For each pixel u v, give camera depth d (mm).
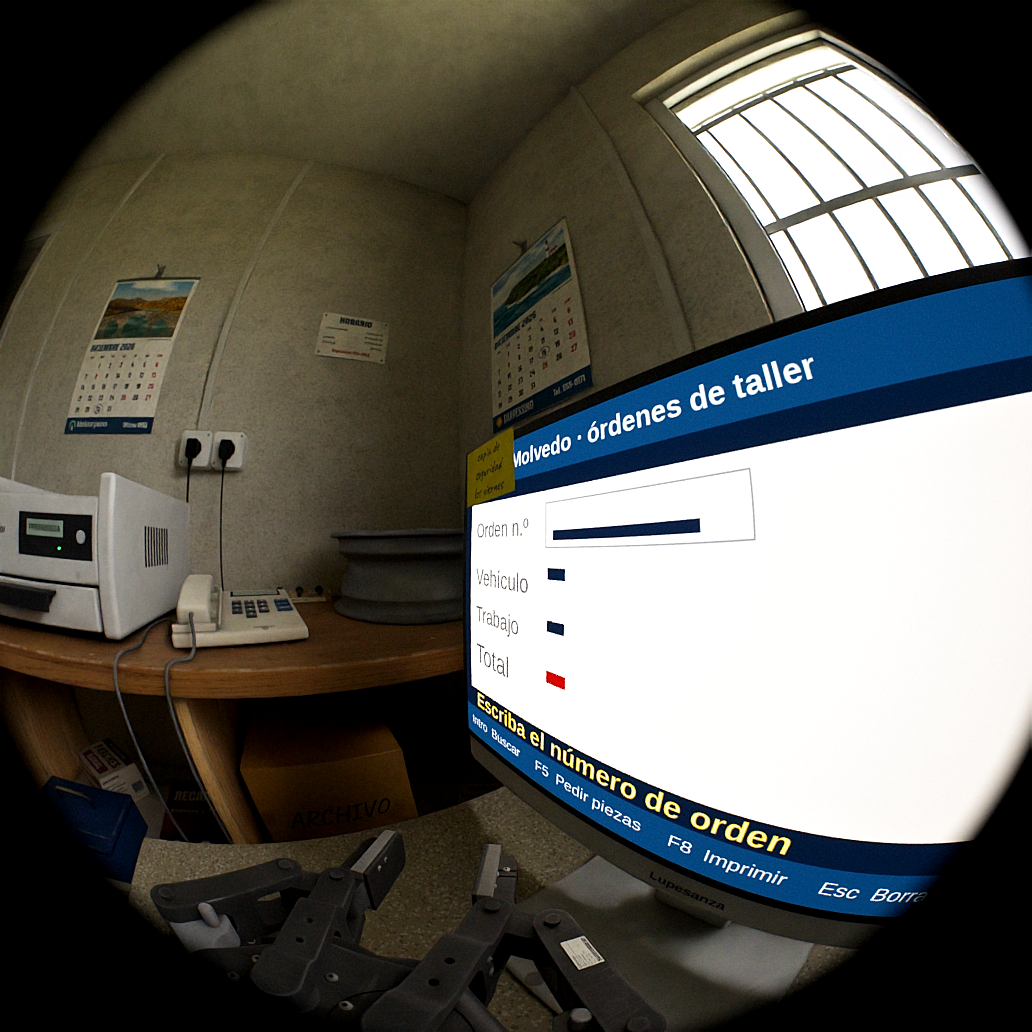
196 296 519
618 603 160
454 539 548
